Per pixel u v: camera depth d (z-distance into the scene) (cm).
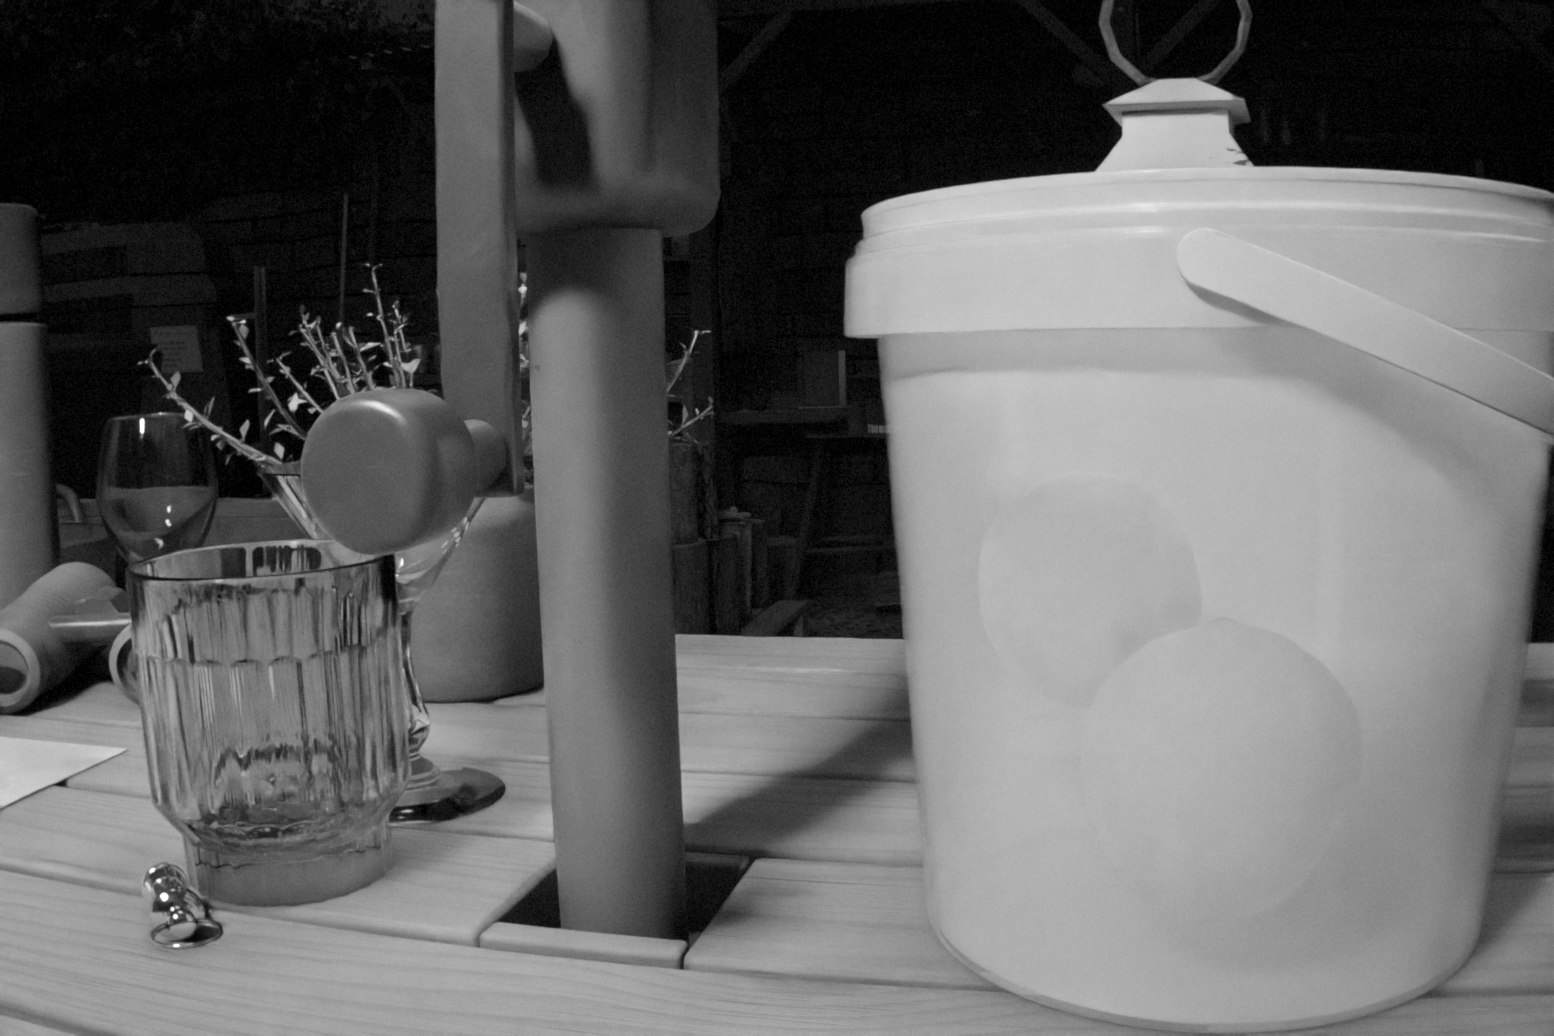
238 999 32.4
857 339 527.9
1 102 605.4
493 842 44.7
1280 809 29.2
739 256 470.6
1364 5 461.9
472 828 46.3
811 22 508.4
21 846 42.6
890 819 46.4
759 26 513.0
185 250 516.6
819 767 52.6
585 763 38.0
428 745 56.3
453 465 26.5
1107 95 492.7
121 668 61.5
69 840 43.5
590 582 37.3
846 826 45.8
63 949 34.6
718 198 39.4
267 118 563.9
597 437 36.8
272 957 35.1
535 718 60.6
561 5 32.8
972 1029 31.2
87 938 35.5
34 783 49.4
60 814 46.2
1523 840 40.4
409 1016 32.0
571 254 36.2
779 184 523.6
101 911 37.6
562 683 38.0
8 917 36.5
